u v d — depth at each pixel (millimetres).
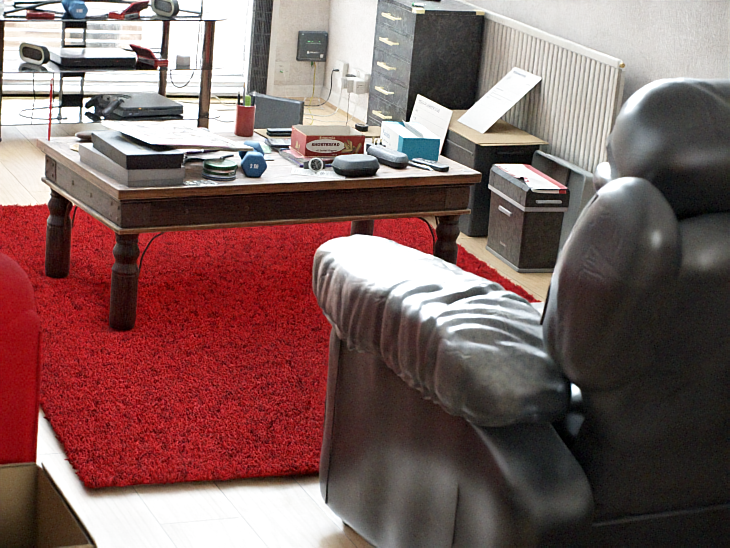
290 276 5862
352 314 3776
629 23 6314
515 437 3467
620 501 3519
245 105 5869
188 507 4152
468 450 3505
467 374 3433
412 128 5871
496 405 3410
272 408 4727
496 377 3407
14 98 8219
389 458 3798
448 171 5660
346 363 3949
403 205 5597
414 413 3685
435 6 7056
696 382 3351
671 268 3098
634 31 6287
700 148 3210
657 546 3608
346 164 5453
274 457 4410
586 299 3184
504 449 3433
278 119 7940
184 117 7756
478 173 5676
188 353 5065
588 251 3180
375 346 3705
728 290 3200
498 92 6812
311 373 4995
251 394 4799
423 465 3661
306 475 4392
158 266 5825
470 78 7106
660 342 3237
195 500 4193
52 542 3558
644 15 6227
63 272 5656
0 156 7162
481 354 3425
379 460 3835
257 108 7967
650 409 3357
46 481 3582
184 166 5407
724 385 3386
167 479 4235
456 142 6669
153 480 4219
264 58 8117
